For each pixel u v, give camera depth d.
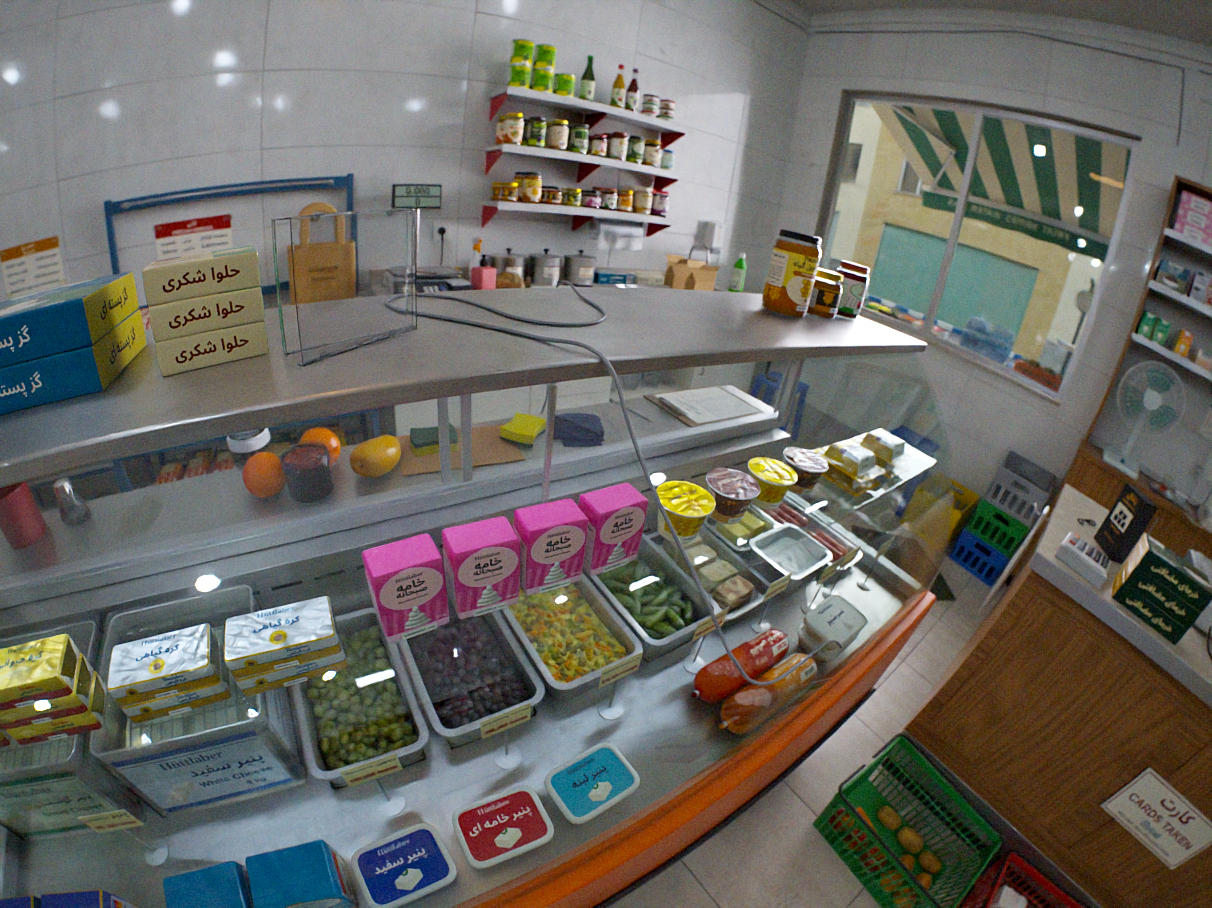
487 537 0.419
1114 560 0.769
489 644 0.726
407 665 0.721
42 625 0.406
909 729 1.115
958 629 1.775
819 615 0.830
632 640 0.754
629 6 1.876
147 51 0.966
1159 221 1.203
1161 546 0.596
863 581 1.021
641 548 0.997
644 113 2.117
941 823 0.954
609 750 0.592
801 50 2.507
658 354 0.487
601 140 2.038
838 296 0.834
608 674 0.635
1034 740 0.791
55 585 0.437
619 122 2.233
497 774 0.588
